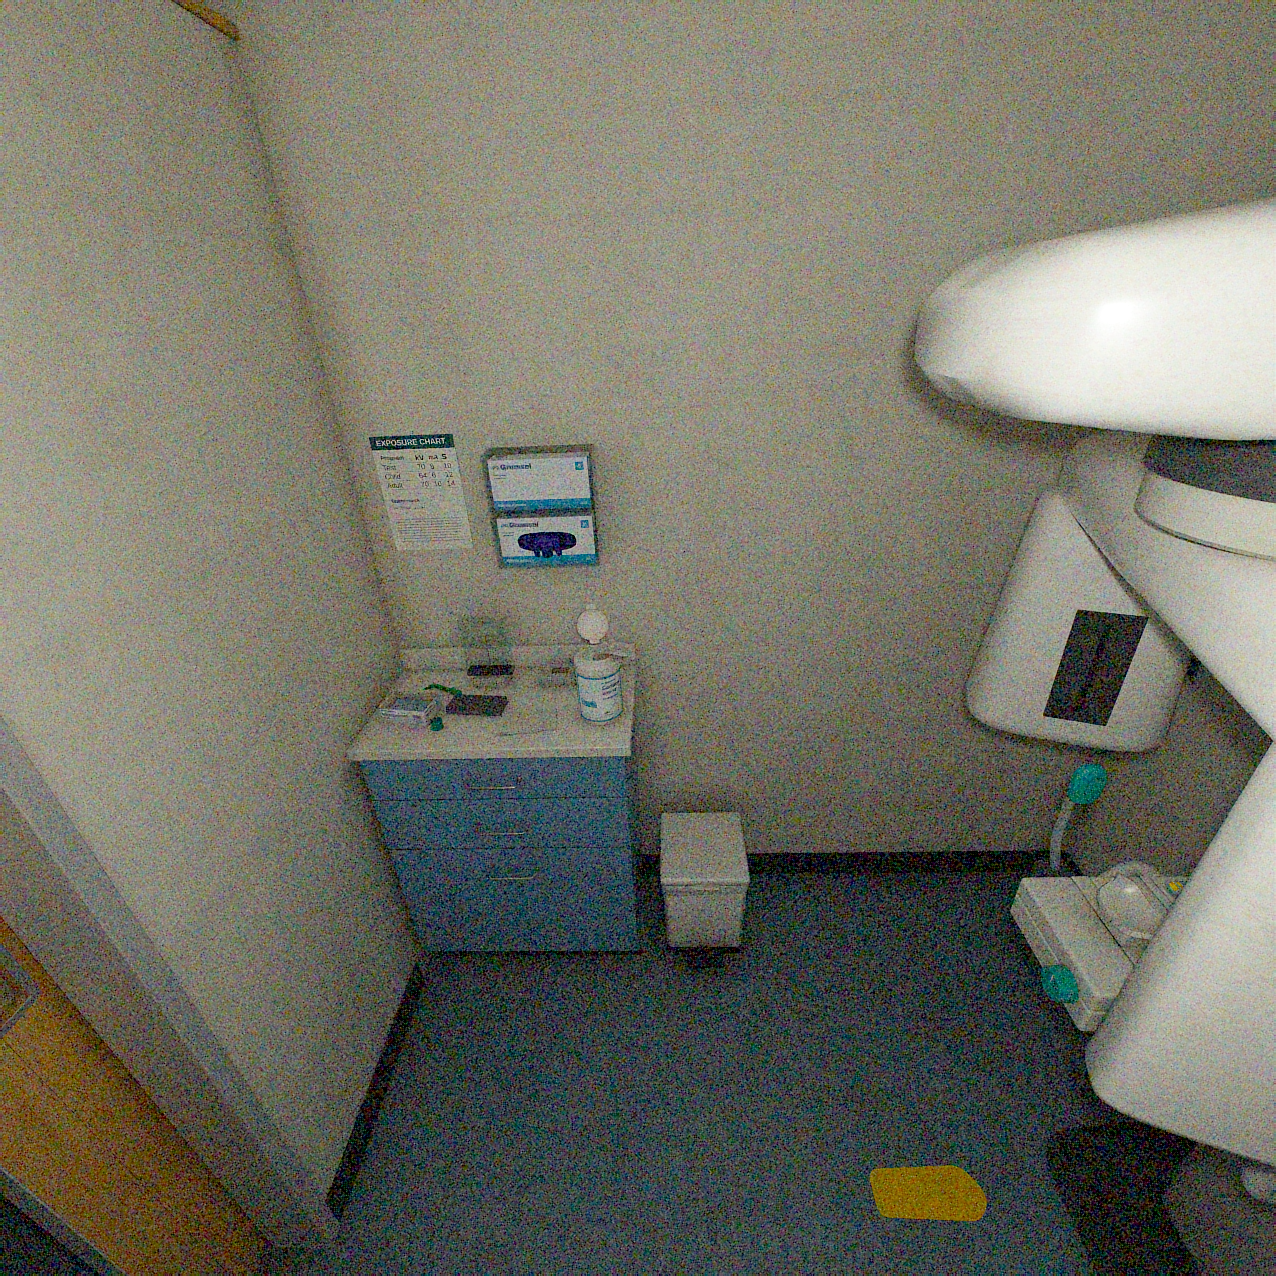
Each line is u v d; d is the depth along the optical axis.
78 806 0.802
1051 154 1.193
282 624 1.234
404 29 1.130
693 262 1.294
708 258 1.290
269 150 1.221
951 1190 1.376
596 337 1.367
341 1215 1.377
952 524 1.550
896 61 1.134
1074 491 0.835
